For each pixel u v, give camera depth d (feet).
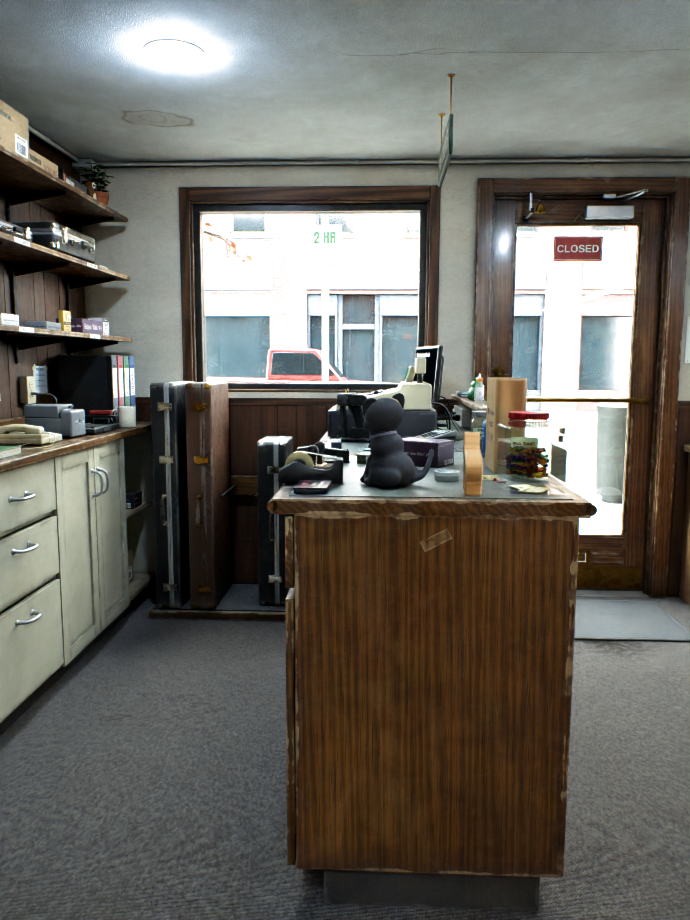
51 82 8.516
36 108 9.387
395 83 8.504
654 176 11.624
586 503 4.856
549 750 5.092
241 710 8.342
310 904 5.350
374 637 5.045
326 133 10.356
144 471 12.302
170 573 11.243
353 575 4.995
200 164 11.798
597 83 8.479
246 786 6.842
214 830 6.195
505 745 5.102
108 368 11.024
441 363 10.554
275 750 7.481
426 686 5.073
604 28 7.095
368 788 5.192
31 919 5.195
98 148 11.123
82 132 10.355
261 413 12.412
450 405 12.238
